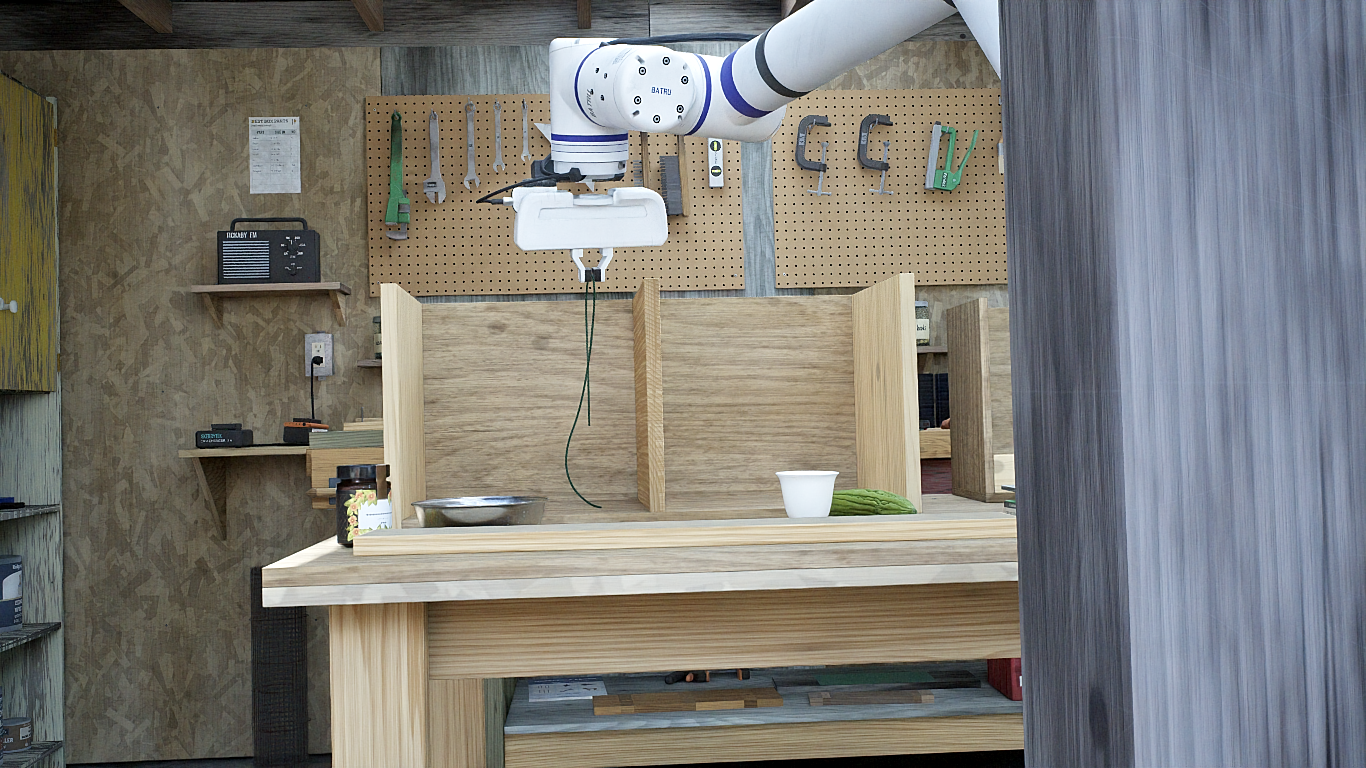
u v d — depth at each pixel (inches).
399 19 153.16
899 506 60.05
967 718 127.72
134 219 149.48
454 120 151.12
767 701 129.84
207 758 151.16
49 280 144.59
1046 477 17.09
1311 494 14.81
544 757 125.20
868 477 74.81
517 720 126.97
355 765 50.71
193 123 150.22
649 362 65.67
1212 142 14.87
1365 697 14.77
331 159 151.01
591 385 76.74
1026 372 17.77
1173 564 14.69
